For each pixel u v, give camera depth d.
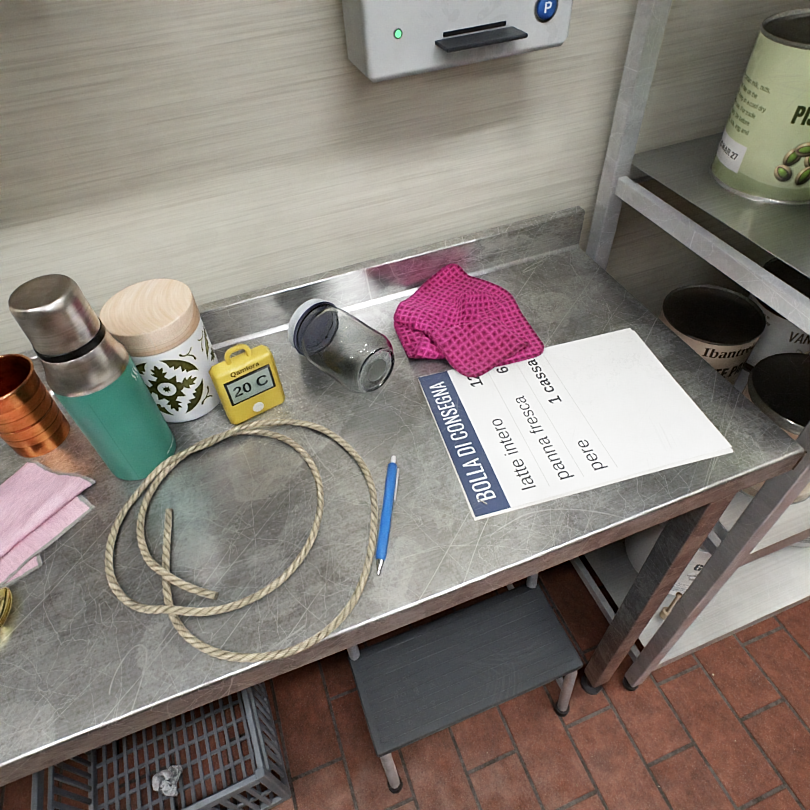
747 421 0.626
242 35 0.574
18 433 0.627
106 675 0.484
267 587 0.521
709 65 0.790
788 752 1.163
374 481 0.605
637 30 0.688
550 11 0.583
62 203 0.621
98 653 0.497
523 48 0.604
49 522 0.592
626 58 0.718
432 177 0.758
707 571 0.865
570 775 1.160
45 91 0.549
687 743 1.185
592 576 1.449
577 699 1.256
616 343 0.724
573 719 1.229
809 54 0.603
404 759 1.200
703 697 1.241
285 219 0.725
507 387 0.684
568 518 0.558
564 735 1.210
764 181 0.698
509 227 0.822
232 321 0.758
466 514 0.570
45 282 0.492
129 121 0.590
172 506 0.600
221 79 0.594
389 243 0.805
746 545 0.770
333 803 1.154
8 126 0.557
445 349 0.714
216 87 0.597
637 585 0.904
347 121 0.669
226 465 0.633
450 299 0.808
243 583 0.534
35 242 0.638
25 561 0.561
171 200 0.659
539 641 1.107
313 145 0.674
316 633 0.497
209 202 0.676
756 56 0.659
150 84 0.575
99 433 0.564
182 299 0.616
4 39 0.514
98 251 0.669
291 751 1.224
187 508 0.597
